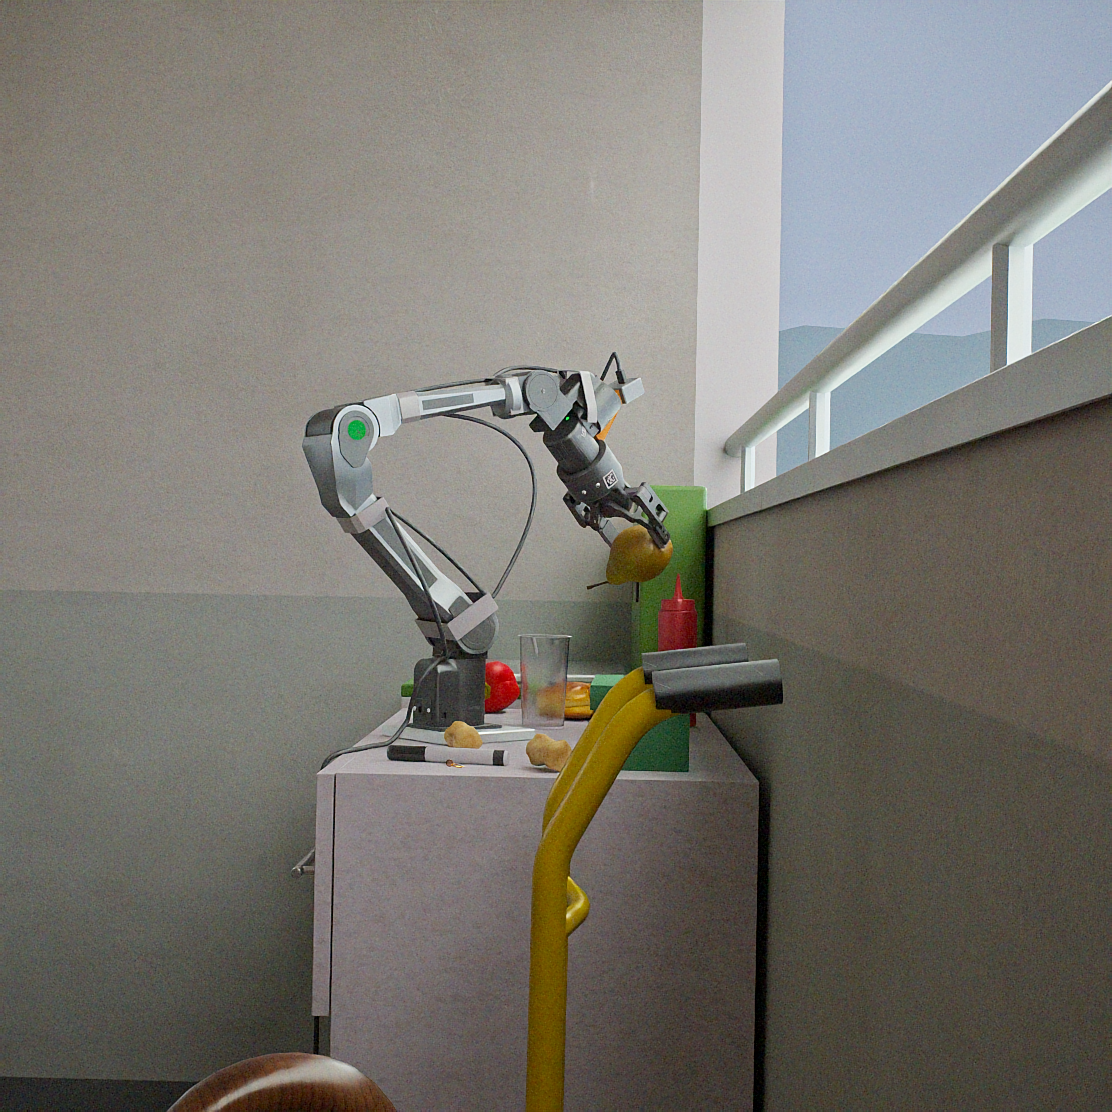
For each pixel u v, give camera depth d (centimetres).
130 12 315.0
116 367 314.2
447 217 313.3
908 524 99.8
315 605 313.0
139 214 314.5
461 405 206.3
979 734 80.6
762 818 179.1
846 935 120.3
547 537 312.2
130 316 314.3
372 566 312.8
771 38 312.5
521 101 313.3
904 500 101.2
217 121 314.4
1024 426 73.3
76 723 313.6
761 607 184.5
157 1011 312.7
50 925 313.3
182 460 313.8
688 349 312.1
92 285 314.5
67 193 314.8
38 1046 313.1
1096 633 62.3
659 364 312.2
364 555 312.9
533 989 118.5
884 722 106.5
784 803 159.5
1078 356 61.9
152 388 314.1
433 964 171.9
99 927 313.1
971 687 82.5
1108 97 80.4
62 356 314.5
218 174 314.3
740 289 312.0
